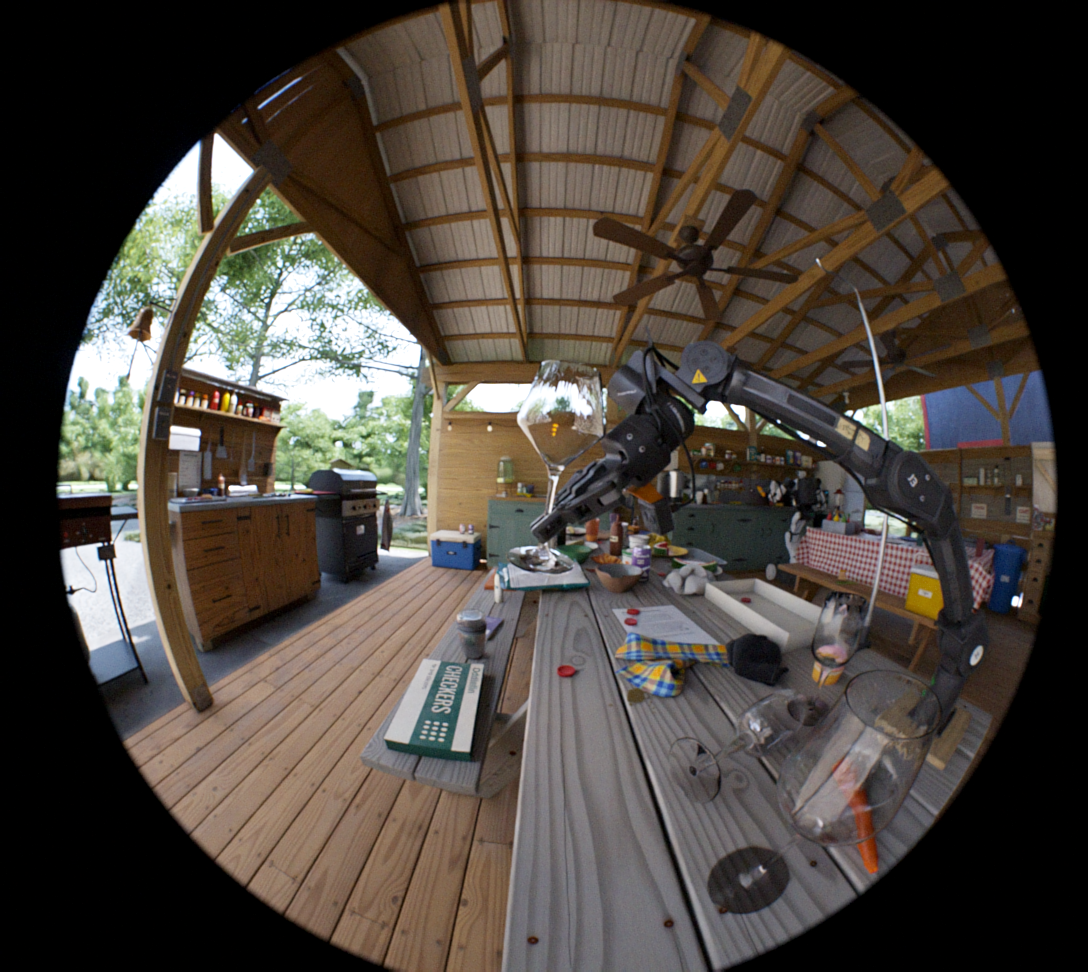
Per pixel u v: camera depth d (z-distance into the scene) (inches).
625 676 17.49
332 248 49.36
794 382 156.36
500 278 112.68
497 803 25.77
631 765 9.88
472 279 112.10
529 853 5.29
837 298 73.56
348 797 19.56
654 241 45.33
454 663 33.63
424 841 17.17
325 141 23.45
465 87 15.13
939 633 5.67
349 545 100.10
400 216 74.75
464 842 18.32
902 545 48.31
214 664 29.11
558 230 89.19
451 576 127.39
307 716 31.42
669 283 58.39
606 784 8.84
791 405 9.98
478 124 25.35
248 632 46.58
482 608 56.37
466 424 155.50
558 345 157.00
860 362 64.89
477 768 18.74
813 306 90.00
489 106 37.23
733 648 18.80
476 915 7.91
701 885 3.03
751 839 4.31
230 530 43.87
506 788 28.77
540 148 55.15
